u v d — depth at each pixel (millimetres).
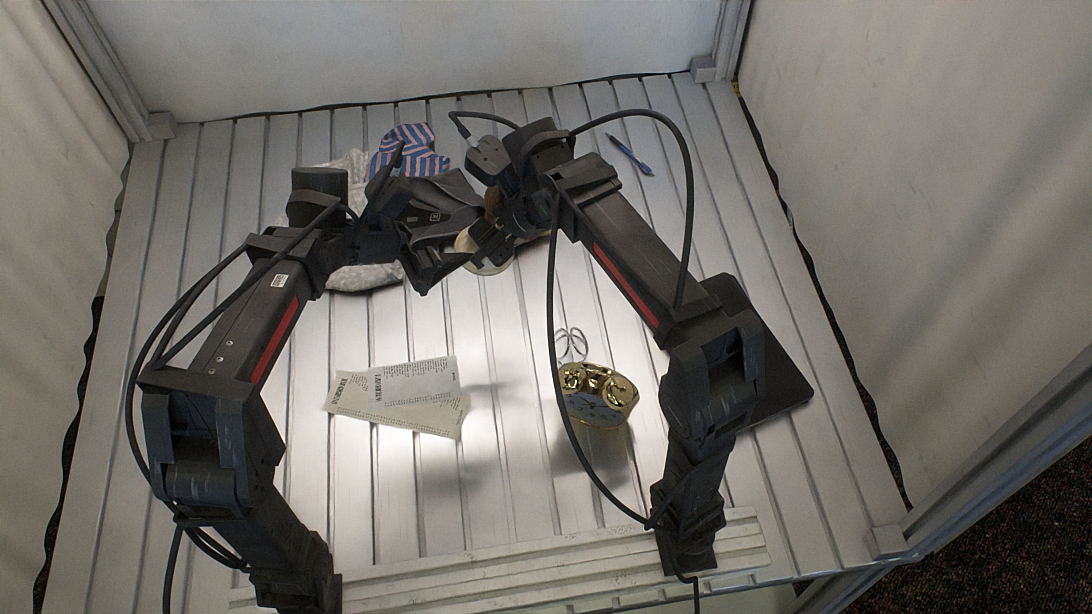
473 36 1495
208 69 1459
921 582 1867
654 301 726
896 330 1108
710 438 755
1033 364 836
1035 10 772
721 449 814
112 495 1128
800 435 1187
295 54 1467
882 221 1112
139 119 1469
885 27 1032
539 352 1263
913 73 985
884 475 1153
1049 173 786
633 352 1265
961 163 916
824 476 1152
